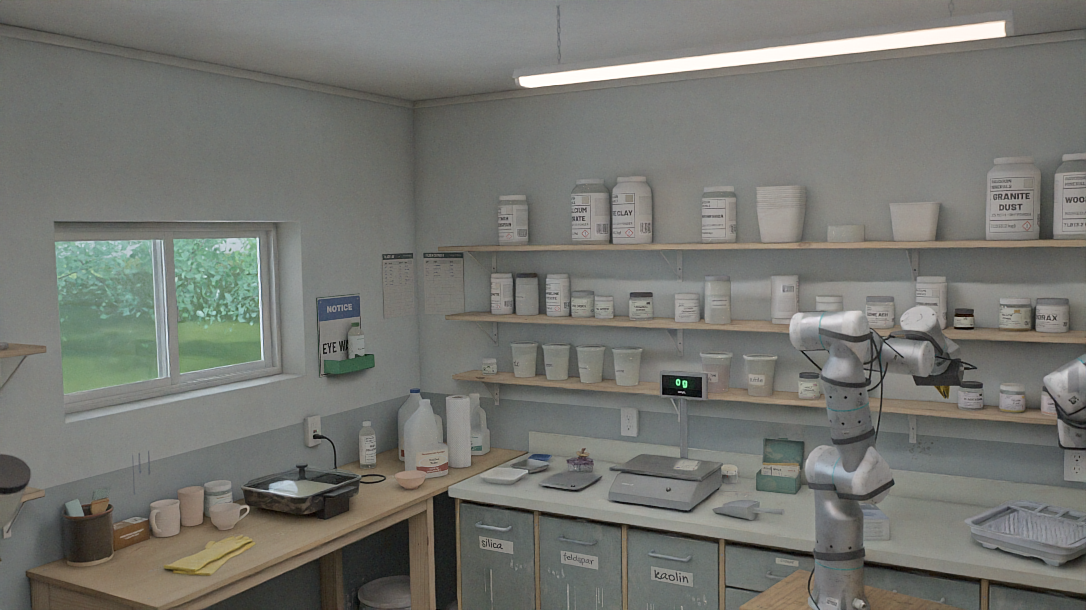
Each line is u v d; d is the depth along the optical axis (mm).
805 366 3377
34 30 2623
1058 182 2782
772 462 3430
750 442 3501
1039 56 2937
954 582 2620
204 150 3168
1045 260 2971
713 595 2985
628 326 3487
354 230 3843
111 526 2727
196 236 3338
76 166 2761
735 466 3439
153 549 2809
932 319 2576
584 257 3791
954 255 3102
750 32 2832
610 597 3172
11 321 2602
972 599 2600
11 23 2548
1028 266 2996
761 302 3440
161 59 2990
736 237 3468
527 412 3982
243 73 3287
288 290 3628
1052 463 3004
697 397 3363
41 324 2678
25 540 2651
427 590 3433
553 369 3757
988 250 3050
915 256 3157
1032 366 3012
